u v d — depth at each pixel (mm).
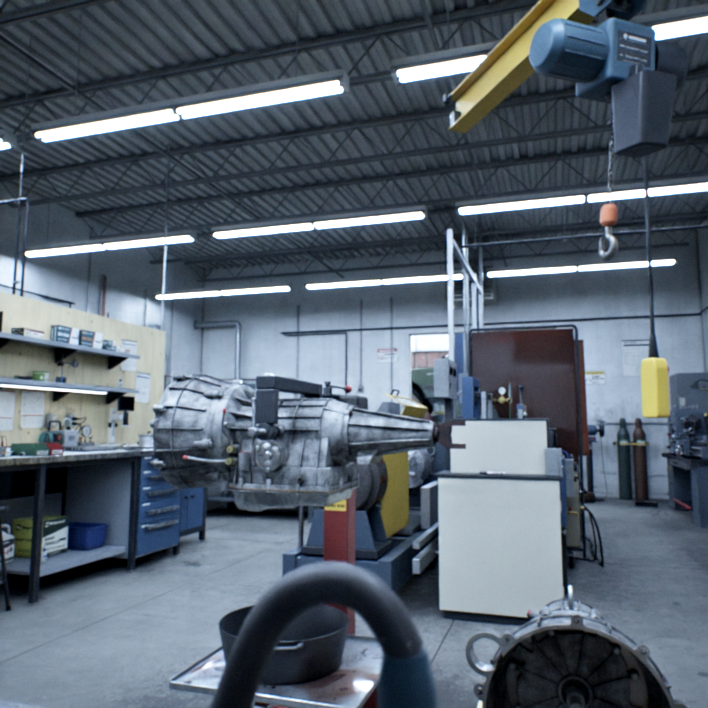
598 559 5004
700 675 2712
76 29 4769
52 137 4588
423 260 10799
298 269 11502
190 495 5647
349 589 356
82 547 4465
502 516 3457
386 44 5007
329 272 10641
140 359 5867
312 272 10678
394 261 10957
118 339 5580
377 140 6604
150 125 4419
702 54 5127
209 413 1948
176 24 4706
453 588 3494
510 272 8570
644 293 9668
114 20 4680
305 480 1840
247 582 4297
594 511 7972
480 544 3476
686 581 4366
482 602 3440
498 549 3444
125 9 4565
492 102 2516
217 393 1971
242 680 365
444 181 7718
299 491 1832
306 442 1886
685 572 4637
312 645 1783
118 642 3100
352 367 10978
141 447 5133
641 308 9657
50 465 3896
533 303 10159
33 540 3777
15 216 7879
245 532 6314
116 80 5420
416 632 356
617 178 7689
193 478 1988
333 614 2080
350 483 1973
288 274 10812
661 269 9632
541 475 3461
